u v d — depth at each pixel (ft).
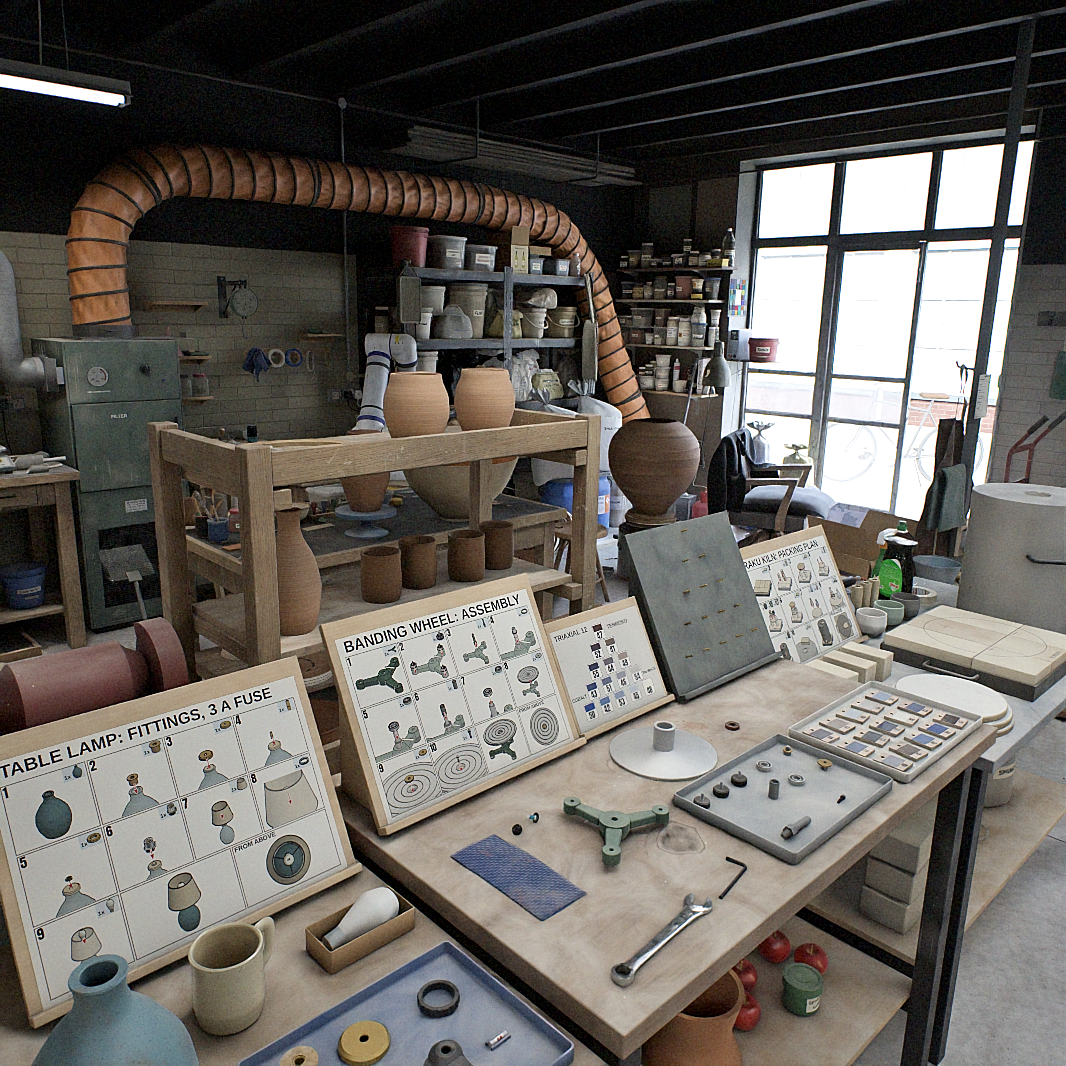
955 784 5.886
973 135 18.473
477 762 4.961
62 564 14.090
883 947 6.872
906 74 15.505
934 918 6.137
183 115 16.015
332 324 18.869
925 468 33.661
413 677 4.866
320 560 10.882
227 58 16.364
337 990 3.661
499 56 16.578
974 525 8.550
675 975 3.601
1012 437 18.482
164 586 5.992
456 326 19.212
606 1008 3.423
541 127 21.849
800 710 6.052
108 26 14.926
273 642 5.131
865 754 5.384
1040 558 8.075
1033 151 17.425
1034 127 17.600
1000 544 8.259
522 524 13.195
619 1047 3.323
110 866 3.742
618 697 5.825
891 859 7.013
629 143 22.520
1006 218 13.342
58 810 3.684
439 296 19.299
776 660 6.925
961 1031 7.031
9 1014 3.505
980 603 8.499
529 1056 3.343
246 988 3.402
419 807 4.654
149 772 3.945
